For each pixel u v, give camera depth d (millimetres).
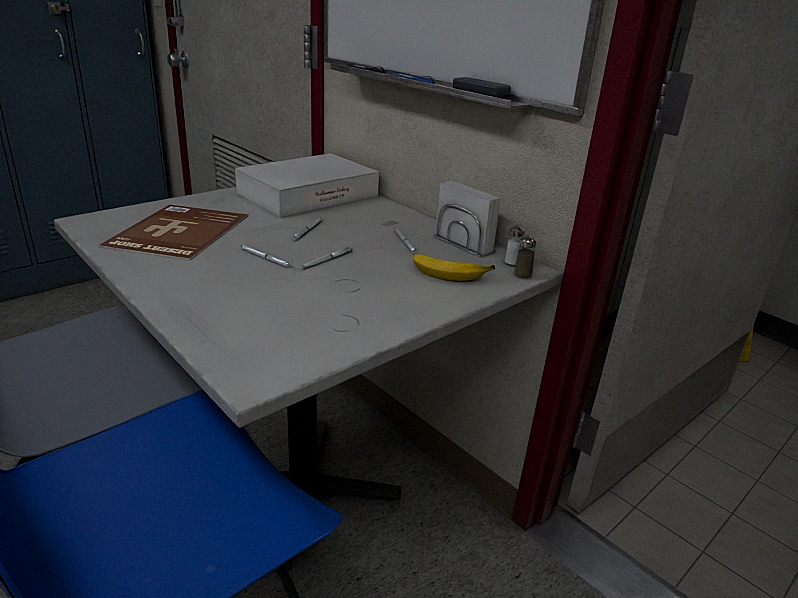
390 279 1157
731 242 1535
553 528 1554
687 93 1090
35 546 879
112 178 2543
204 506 993
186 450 1099
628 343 1338
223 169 2331
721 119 1196
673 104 1116
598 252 1197
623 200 1148
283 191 1398
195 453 1095
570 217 1196
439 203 1338
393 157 1546
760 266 1806
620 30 1001
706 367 1844
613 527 1575
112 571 871
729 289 1685
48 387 1252
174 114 2520
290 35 1736
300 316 1007
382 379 1877
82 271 2608
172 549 912
